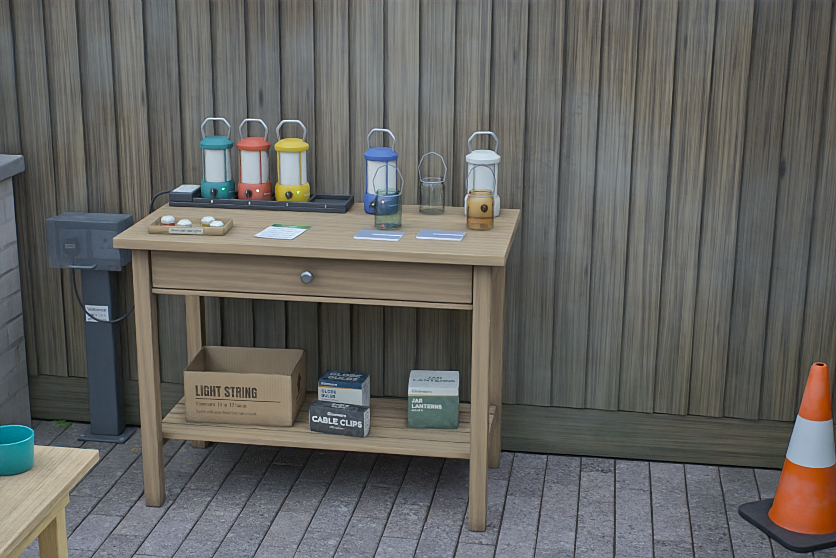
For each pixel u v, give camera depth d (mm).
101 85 3817
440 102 3677
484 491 3395
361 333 3906
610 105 3611
